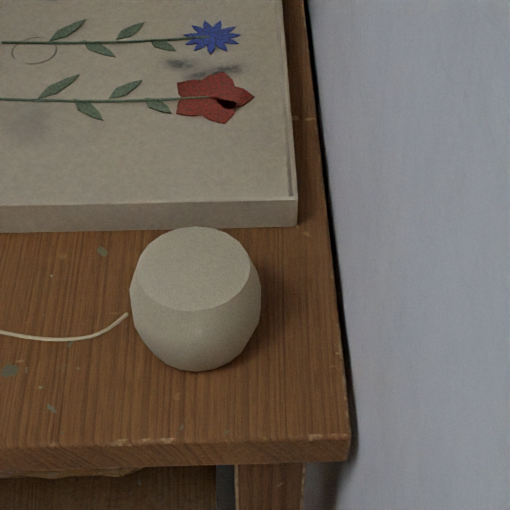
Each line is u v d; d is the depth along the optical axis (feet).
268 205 1.894
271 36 2.372
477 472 0.825
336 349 1.738
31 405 1.656
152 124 2.146
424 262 1.040
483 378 0.797
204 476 2.957
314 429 1.624
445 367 0.945
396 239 1.221
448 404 0.935
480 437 0.812
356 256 1.641
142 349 1.737
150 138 2.113
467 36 0.826
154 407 1.654
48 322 1.779
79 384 1.685
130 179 2.025
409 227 1.126
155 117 2.162
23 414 1.644
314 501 2.750
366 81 1.468
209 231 1.681
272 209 1.903
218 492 2.877
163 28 2.395
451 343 0.916
